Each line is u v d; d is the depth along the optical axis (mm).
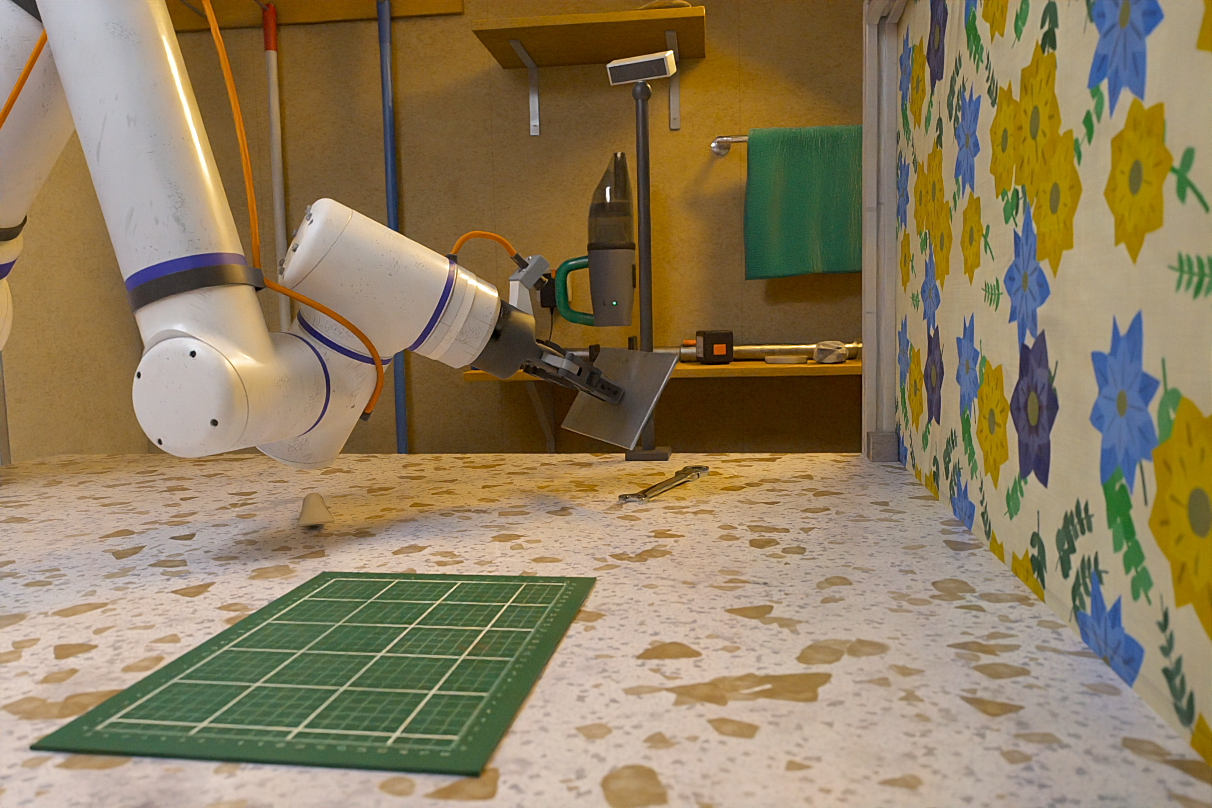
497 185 1989
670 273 1965
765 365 1742
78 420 1900
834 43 1883
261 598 668
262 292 2072
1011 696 468
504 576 700
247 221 2060
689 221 1950
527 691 482
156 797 388
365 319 860
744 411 1976
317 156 2027
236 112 818
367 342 860
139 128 741
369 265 843
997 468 728
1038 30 615
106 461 1391
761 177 1819
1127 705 454
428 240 2017
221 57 818
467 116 1982
